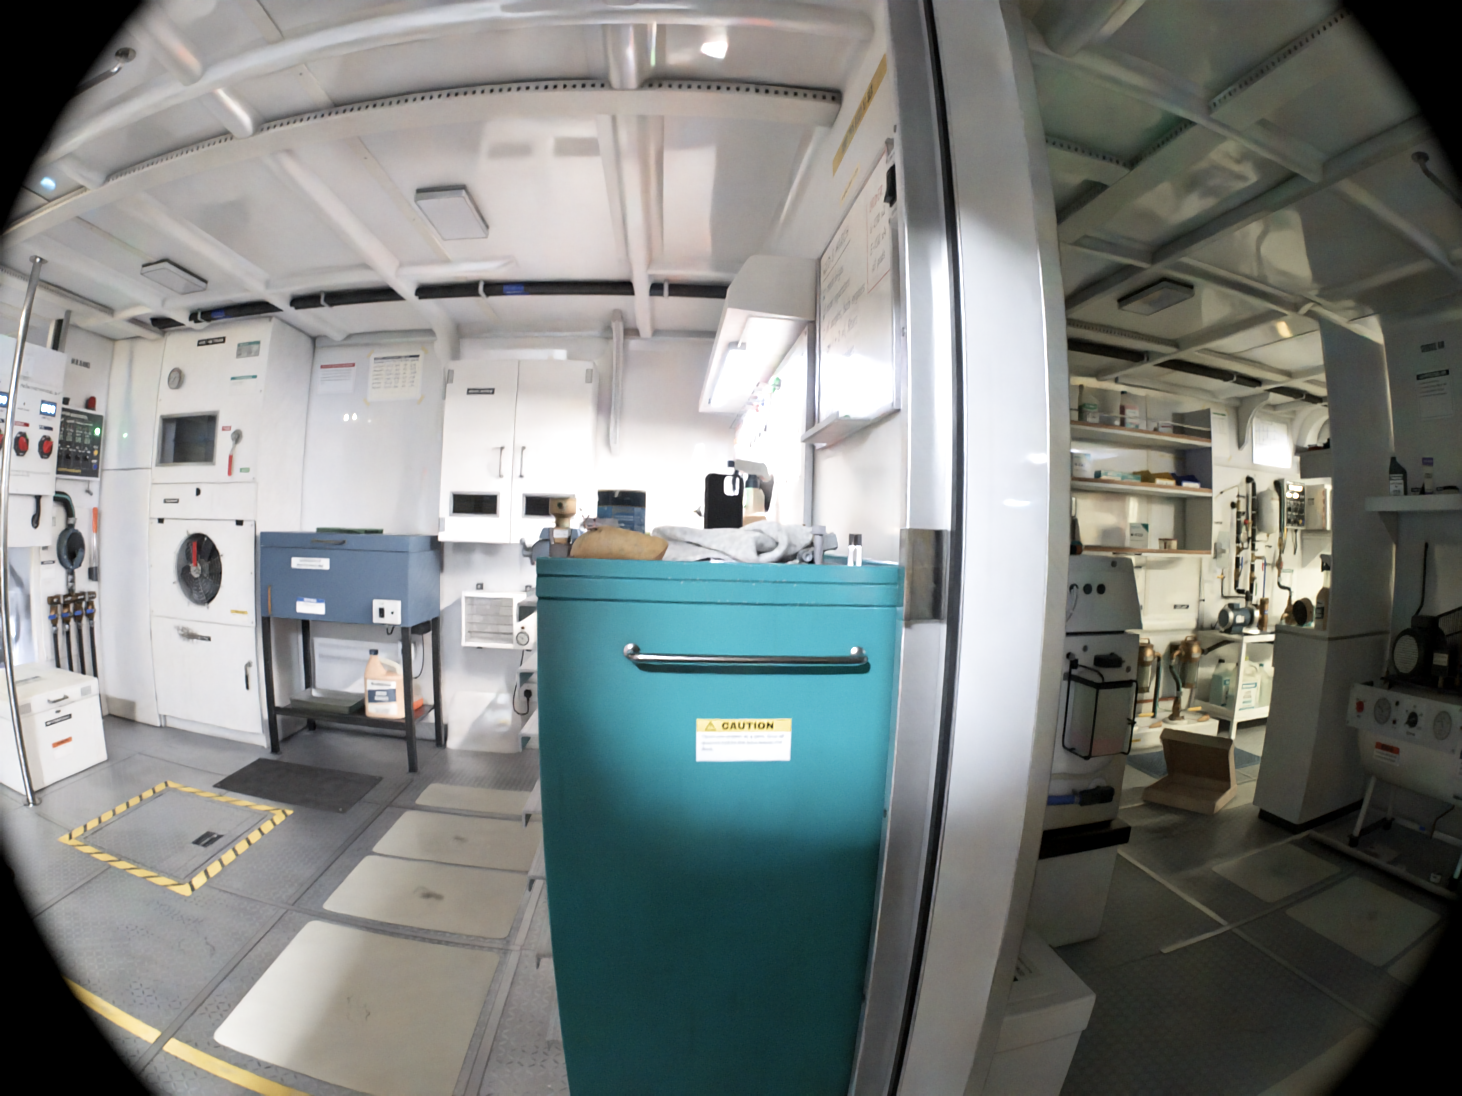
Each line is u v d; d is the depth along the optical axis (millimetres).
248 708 2774
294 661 3176
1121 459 3690
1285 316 2127
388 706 2929
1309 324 2228
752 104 1374
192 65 875
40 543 1987
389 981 1338
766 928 863
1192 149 1245
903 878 845
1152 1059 1044
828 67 1264
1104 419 3676
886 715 872
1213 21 821
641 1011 848
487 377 3080
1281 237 1592
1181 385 3669
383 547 2804
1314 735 1974
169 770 2237
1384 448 1999
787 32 1148
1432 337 1673
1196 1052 1016
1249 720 3691
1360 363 1980
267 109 1175
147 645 2702
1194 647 3570
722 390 2497
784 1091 871
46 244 1356
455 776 2881
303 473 3266
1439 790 1335
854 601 866
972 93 778
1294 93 883
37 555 2115
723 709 853
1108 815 1634
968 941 793
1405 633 1630
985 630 785
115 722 2584
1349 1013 900
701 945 855
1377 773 1681
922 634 841
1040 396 789
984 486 783
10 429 1446
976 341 780
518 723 3391
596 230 2190
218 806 2056
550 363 3107
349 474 3294
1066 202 1751
